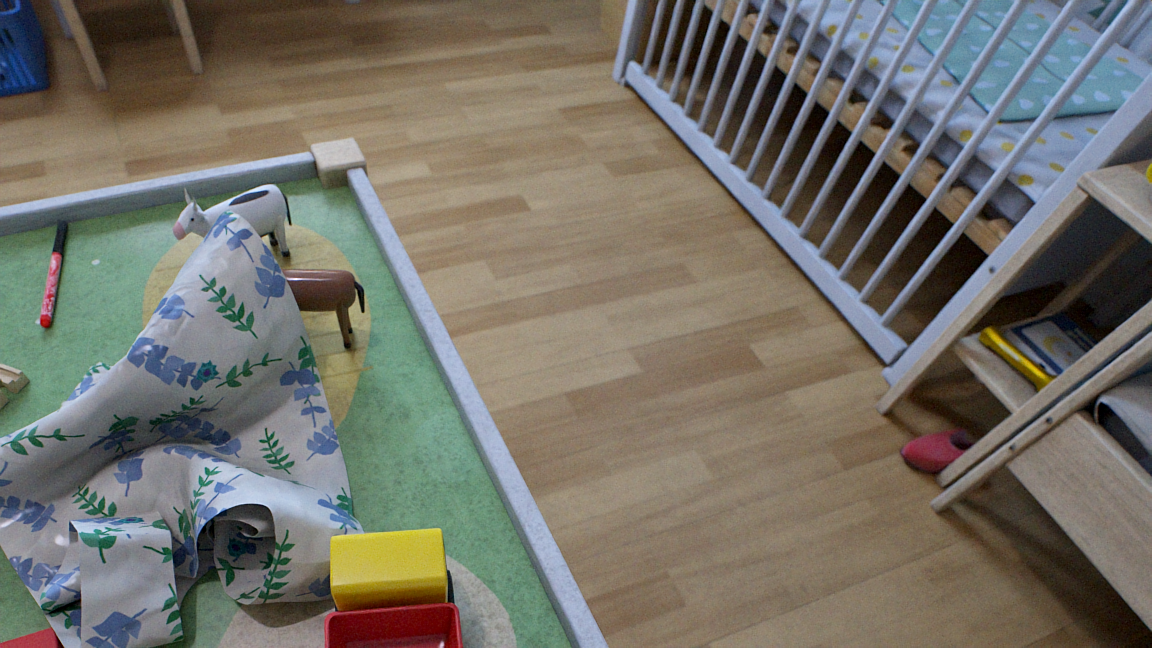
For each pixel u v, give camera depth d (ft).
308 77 5.202
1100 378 2.553
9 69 5.010
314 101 5.033
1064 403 2.710
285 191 2.078
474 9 5.963
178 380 1.399
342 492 1.521
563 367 3.822
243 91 5.048
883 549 3.367
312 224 2.006
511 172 4.727
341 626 1.144
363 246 1.969
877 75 3.457
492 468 1.548
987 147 3.077
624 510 3.374
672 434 3.636
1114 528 2.685
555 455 3.512
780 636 3.093
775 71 5.775
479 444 1.590
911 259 4.568
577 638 1.350
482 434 1.579
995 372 3.210
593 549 3.253
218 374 1.458
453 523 1.524
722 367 3.911
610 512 3.363
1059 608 3.267
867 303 3.978
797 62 3.821
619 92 5.391
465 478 1.586
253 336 1.481
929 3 3.037
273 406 1.642
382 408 1.673
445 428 1.655
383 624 1.157
